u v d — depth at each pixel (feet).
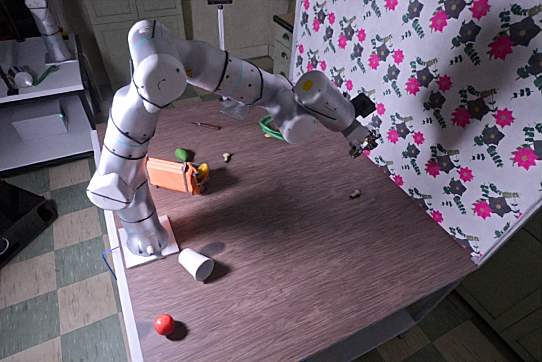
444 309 6.210
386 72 4.522
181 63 2.192
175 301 3.563
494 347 5.734
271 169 5.133
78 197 7.942
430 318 6.075
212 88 2.590
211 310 3.506
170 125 5.885
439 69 3.771
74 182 8.300
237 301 3.588
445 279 3.853
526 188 3.274
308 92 2.658
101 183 2.775
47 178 8.371
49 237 7.087
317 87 2.613
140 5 9.742
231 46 13.121
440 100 3.879
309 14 5.736
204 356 3.175
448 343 5.759
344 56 5.225
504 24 3.032
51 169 8.614
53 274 6.466
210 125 5.833
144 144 2.594
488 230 3.793
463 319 6.080
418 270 3.930
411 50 4.043
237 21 12.535
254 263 3.934
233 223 4.354
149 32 2.205
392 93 4.536
